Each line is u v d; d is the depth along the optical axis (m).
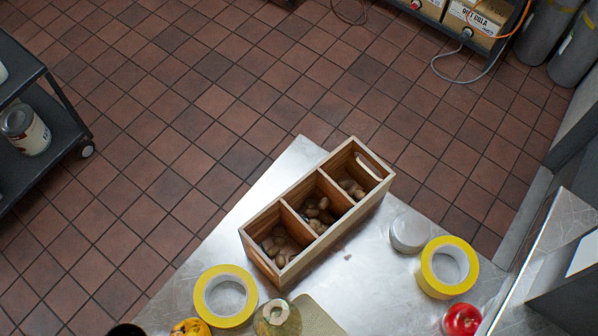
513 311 0.332
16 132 1.614
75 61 2.255
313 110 2.128
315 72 2.235
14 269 1.733
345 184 0.914
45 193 1.901
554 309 0.310
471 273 0.808
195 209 1.885
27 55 1.478
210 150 2.018
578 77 2.143
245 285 0.794
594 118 1.617
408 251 0.870
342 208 0.826
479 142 2.066
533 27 2.106
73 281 1.723
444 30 2.216
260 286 0.843
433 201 1.921
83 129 1.811
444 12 2.215
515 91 2.217
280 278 0.724
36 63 1.460
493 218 1.887
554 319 0.320
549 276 0.316
